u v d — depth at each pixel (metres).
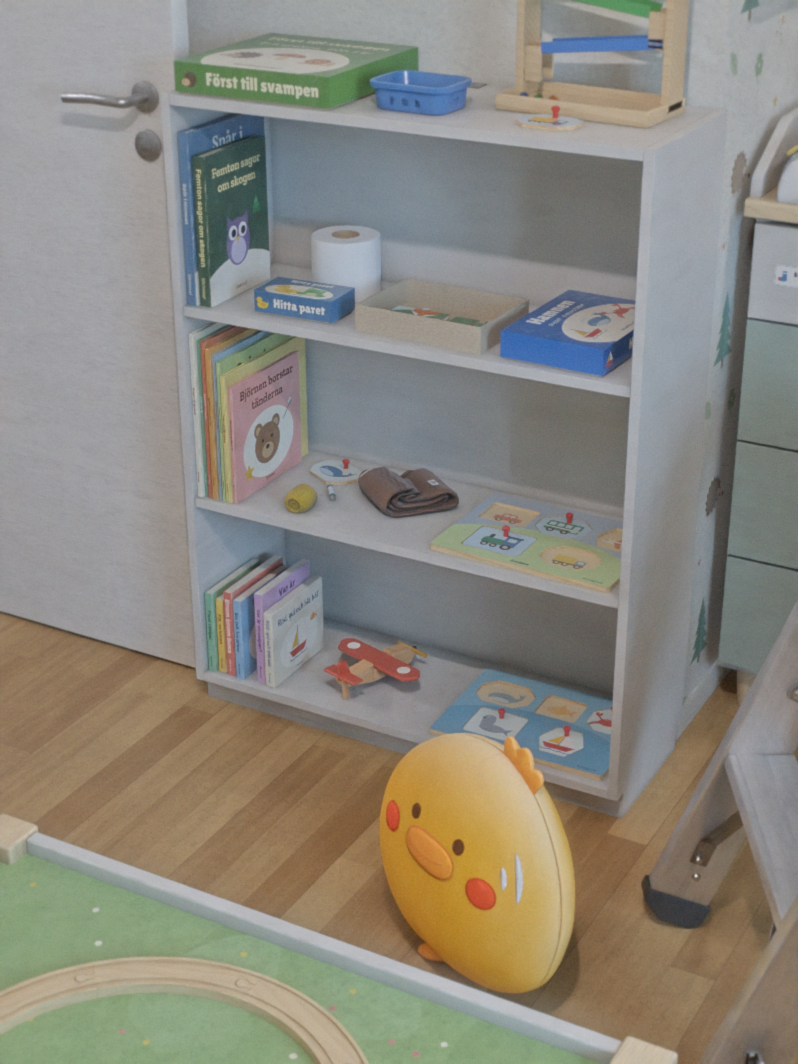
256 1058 1.589
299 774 2.836
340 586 3.133
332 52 2.610
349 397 2.963
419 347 2.543
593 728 2.817
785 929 2.003
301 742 2.923
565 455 2.798
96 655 3.192
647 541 2.541
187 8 2.852
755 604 2.867
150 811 2.744
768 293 2.650
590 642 2.913
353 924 2.489
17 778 2.830
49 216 2.895
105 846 2.661
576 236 2.640
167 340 2.873
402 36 2.681
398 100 2.447
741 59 2.512
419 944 2.448
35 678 3.118
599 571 2.595
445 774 2.303
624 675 2.577
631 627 2.559
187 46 2.676
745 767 2.322
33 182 2.884
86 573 3.177
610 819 2.718
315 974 1.694
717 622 3.021
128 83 2.713
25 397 3.082
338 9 2.717
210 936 1.746
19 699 3.053
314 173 2.825
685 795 2.776
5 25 2.787
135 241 2.826
